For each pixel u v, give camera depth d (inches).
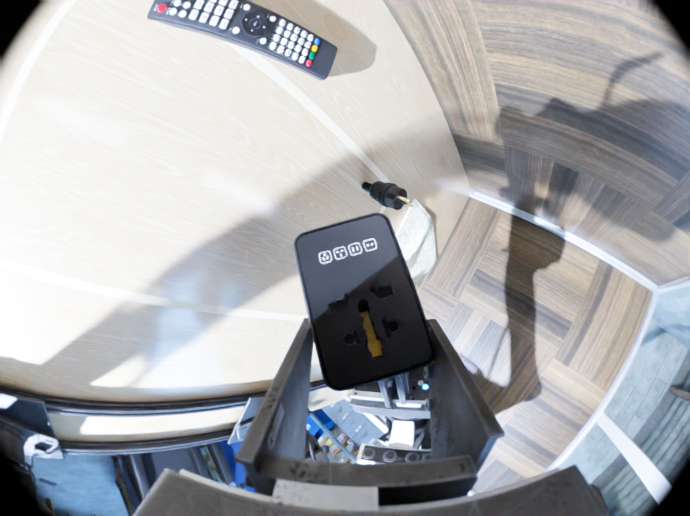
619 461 35.83
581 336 20.25
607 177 11.66
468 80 13.70
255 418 2.11
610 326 18.09
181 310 11.17
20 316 4.24
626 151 8.36
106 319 8.09
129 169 6.95
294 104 10.70
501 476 20.06
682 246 7.84
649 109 4.77
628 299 17.15
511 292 26.87
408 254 25.12
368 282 4.31
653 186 7.98
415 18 10.52
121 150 6.38
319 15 8.70
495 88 12.82
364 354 3.85
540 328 23.68
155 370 11.01
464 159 25.36
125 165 6.76
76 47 2.93
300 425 3.29
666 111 3.78
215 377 14.71
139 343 9.82
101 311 7.80
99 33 3.32
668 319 36.52
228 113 8.83
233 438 17.58
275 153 11.36
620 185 11.00
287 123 10.99
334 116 12.58
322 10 8.60
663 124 4.47
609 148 9.50
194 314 11.85
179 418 13.52
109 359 8.59
